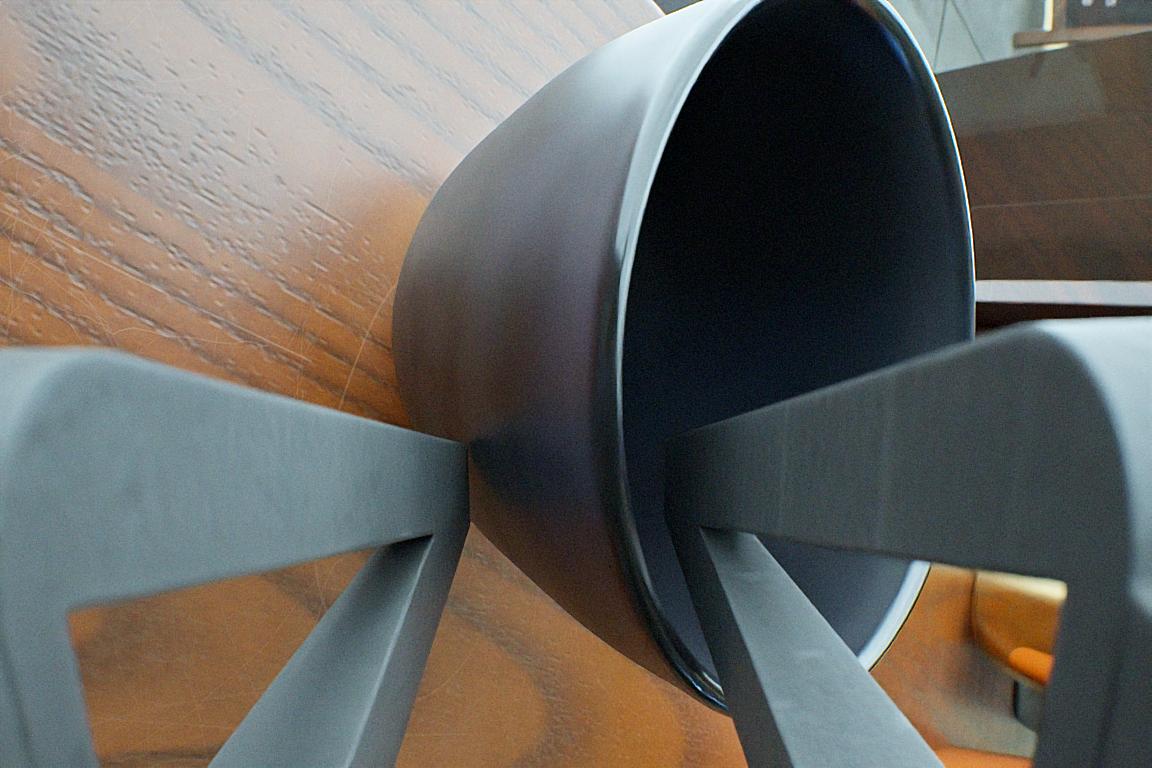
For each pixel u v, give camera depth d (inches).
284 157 5.62
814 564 4.86
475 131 6.63
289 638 5.97
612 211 2.76
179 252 5.22
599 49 3.94
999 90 24.08
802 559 4.93
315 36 5.68
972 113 24.75
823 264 5.20
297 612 5.99
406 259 5.22
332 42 5.77
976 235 21.85
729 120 4.97
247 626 5.75
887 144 4.38
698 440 3.34
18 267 4.57
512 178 3.67
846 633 4.33
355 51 5.89
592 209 2.92
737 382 5.99
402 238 6.29
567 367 2.91
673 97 2.80
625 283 2.69
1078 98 21.65
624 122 2.98
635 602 2.91
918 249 4.58
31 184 4.57
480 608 7.09
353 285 6.06
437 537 3.42
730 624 2.96
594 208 2.91
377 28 5.98
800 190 5.06
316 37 5.68
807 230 5.19
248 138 5.44
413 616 3.06
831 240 5.07
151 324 5.14
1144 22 85.67
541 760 7.72
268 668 5.88
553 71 7.09
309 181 5.76
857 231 4.88
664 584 5.06
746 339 5.93
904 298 4.76
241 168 5.43
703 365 6.25
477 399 3.72
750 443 2.65
